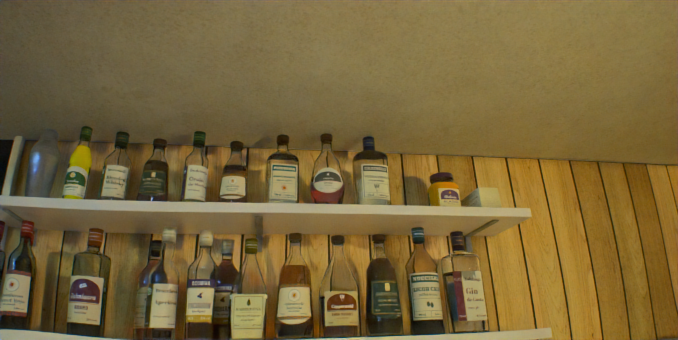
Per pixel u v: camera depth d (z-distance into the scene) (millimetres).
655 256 1442
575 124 1280
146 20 820
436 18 846
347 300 1044
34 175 1038
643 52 943
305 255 1252
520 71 1021
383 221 1168
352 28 865
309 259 1249
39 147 1063
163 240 1048
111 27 830
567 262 1377
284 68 980
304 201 1314
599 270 1385
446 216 1140
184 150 1316
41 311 1071
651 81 1057
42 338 862
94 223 1097
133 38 866
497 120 1244
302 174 1347
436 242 1332
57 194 1201
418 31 880
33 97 1033
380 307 1042
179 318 1135
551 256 1377
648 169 1584
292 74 1003
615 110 1203
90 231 1025
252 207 1056
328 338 971
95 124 1184
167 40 878
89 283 954
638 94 1120
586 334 1292
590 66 1004
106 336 1084
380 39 899
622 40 907
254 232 1228
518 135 1339
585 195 1487
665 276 1418
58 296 1097
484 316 1083
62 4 752
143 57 925
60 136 1237
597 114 1225
